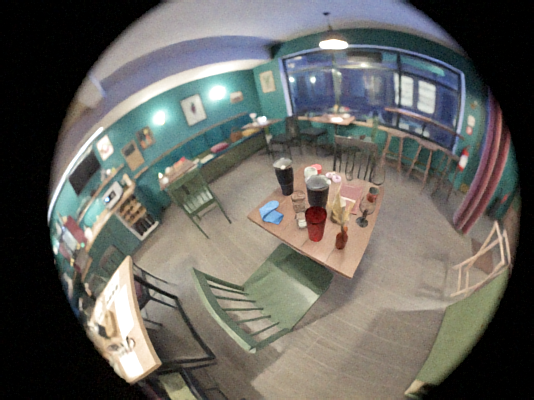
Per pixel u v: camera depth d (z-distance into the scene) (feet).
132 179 5.380
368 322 2.481
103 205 3.807
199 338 2.540
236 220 5.983
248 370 1.940
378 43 2.848
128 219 4.901
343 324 2.646
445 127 3.084
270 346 2.503
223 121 8.917
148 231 5.979
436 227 3.644
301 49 5.509
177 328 2.721
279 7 1.589
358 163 7.588
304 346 2.410
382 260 3.621
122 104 2.322
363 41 3.246
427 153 5.177
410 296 2.513
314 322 2.860
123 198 4.184
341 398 0.907
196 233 5.809
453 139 3.481
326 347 2.282
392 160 7.204
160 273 4.372
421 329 1.610
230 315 3.224
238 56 5.310
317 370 1.819
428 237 3.533
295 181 3.091
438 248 3.074
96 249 2.700
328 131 9.087
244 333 1.036
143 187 6.194
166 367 1.324
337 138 3.669
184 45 2.405
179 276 4.269
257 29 3.278
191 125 7.362
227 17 1.655
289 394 1.299
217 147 8.430
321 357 2.094
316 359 2.076
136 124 4.367
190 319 3.048
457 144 3.237
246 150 10.143
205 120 8.028
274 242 4.909
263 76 8.540
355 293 3.177
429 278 2.579
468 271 1.726
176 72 3.527
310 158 8.767
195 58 3.729
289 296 2.282
